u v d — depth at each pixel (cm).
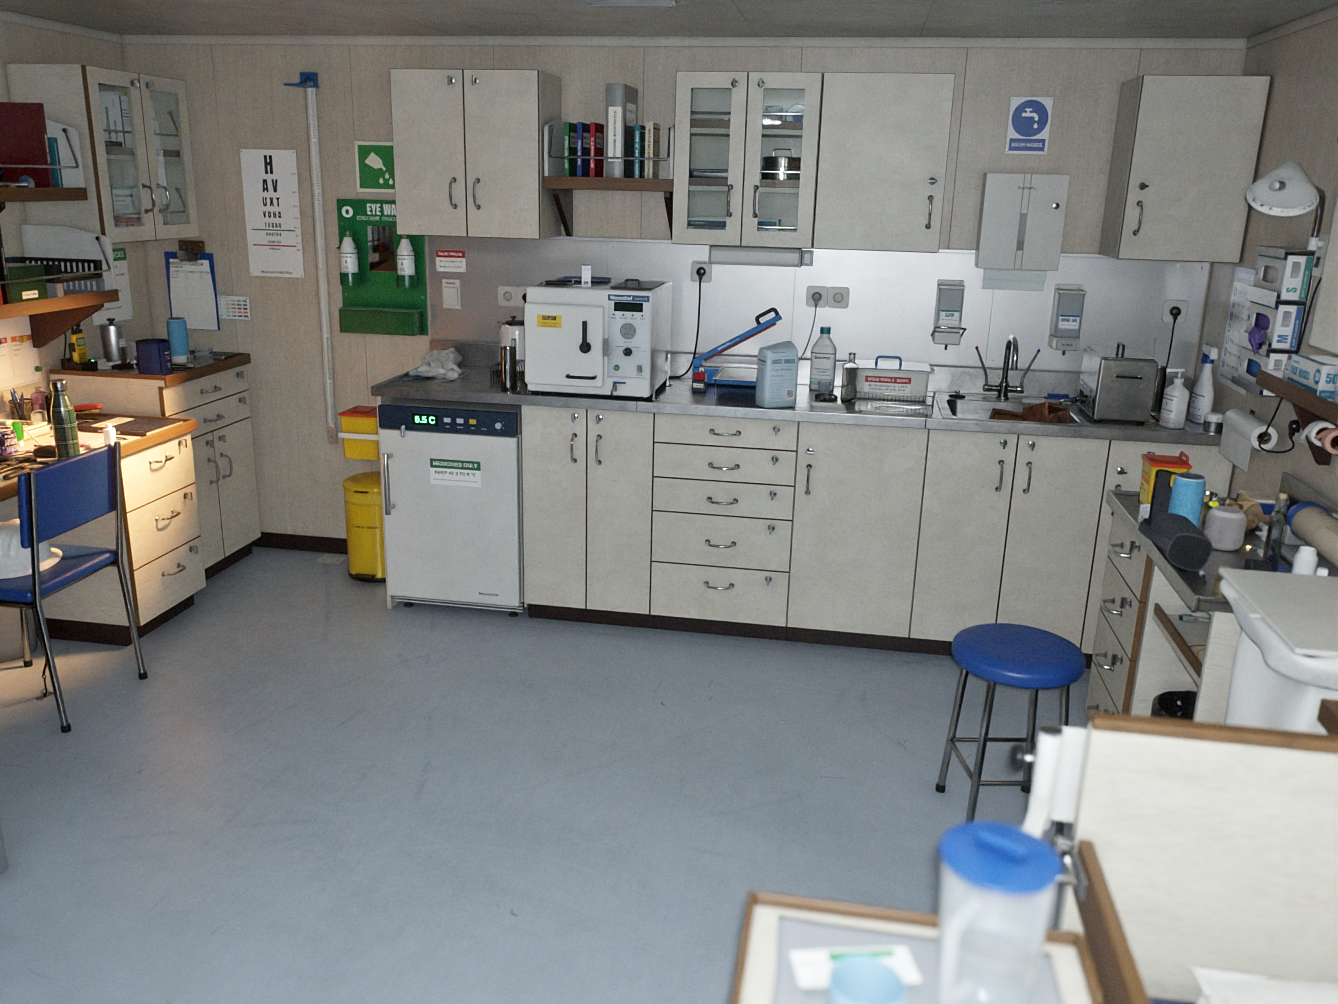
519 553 415.9
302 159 448.7
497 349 454.3
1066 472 372.0
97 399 418.6
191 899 258.7
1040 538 379.7
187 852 276.4
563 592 417.3
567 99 423.8
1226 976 145.9
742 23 372.9
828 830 292.7
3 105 373.6
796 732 344.6
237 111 447.9
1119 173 381.7
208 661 384.1
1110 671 319.3
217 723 341.3
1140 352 384.4
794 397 390.1
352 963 239.0
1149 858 155.1
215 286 466.9
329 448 482.9
